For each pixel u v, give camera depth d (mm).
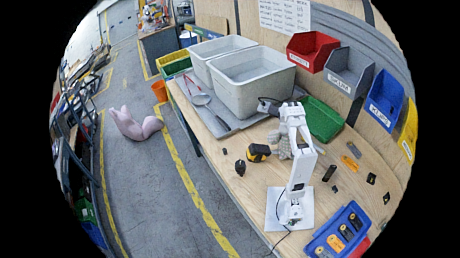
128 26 7669
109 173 1722
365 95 628
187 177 1682
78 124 1582
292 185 452
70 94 1683
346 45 596
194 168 1753
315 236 417
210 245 1180
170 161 1832
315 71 634
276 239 470
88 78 4598
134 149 1985
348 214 467
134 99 2803
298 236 463
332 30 628
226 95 869
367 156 630
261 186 624
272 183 627
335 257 344
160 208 1439
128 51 5434
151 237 1203
